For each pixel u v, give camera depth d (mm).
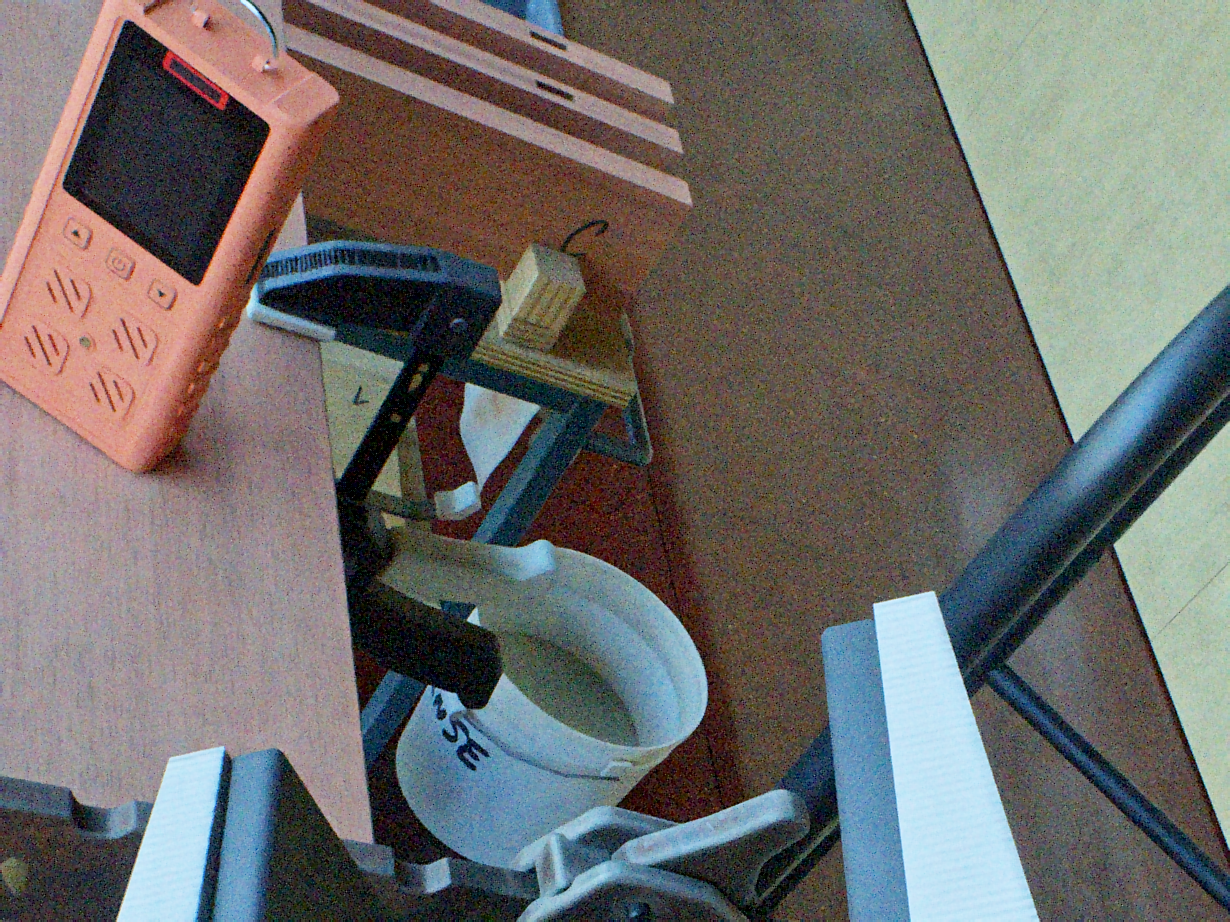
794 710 2605
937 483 3094
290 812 74
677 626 2183
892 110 3731
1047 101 3592
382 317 789
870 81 3750
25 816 539
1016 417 3338
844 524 2900
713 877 622
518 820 2115
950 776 66
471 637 948
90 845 553
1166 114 3318
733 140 3352
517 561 916
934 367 3286
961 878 63
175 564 683
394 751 2201
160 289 648
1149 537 3195
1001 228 3647
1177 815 2937
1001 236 3644
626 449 1606
